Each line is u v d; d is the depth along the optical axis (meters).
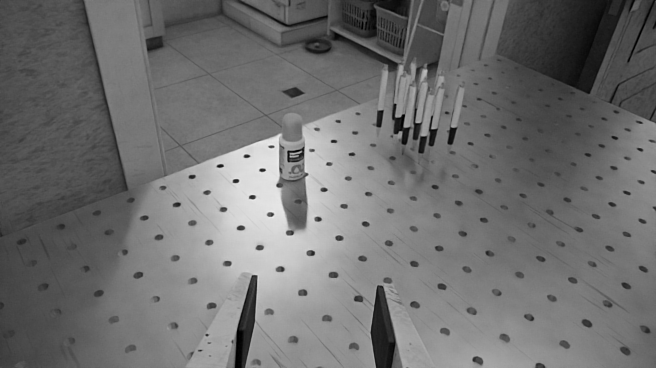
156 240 0.726
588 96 1.143
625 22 1.486
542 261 0.742
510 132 1.005
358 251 0.729
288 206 0.798
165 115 2.549
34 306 0.627
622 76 1.689
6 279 0.658
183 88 2.776
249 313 0.154
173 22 3.469
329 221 0.776
